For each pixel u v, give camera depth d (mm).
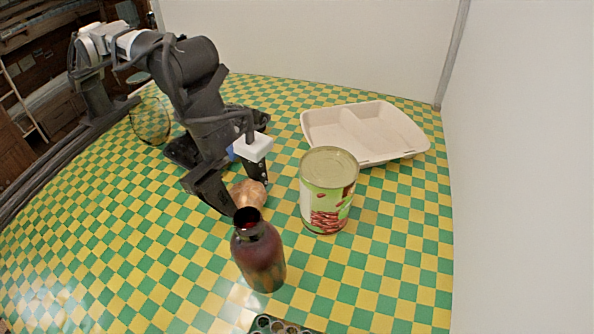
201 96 266
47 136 2216
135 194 412
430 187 403
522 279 145
